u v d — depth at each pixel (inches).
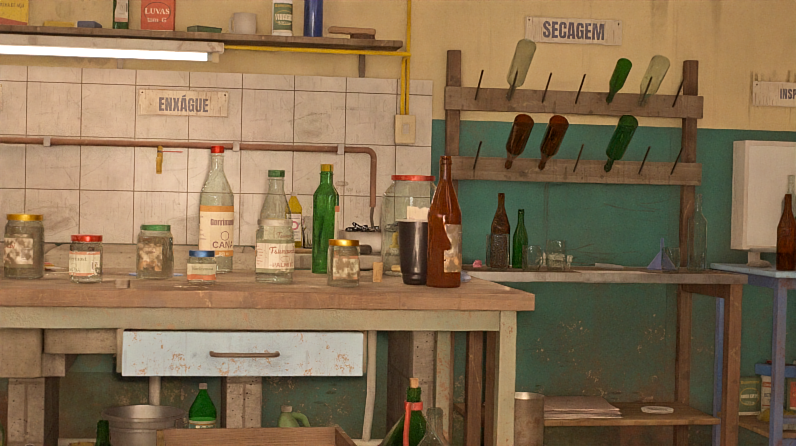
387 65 200.43
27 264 109.75
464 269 189.90
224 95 195.65
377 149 200.10
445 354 132.63
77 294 100.21
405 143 199.79
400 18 200.58
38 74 191.40
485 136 203.24
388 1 200.20
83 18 192.66
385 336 201.39
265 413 198.59
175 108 194.56
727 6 209.41
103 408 194.49
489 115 203.30
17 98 190.99
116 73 193.28
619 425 188.75
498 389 106.90
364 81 199.50
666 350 209.08
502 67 203.46
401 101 199.77
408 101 200.26
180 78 194.86
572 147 205.63
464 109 199.77
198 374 102.37
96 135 193.02
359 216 199.89
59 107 192.03
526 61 204.07
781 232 207.01
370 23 199.83
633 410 197.77
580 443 207.07
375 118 199.92
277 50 189.95
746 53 210.15
